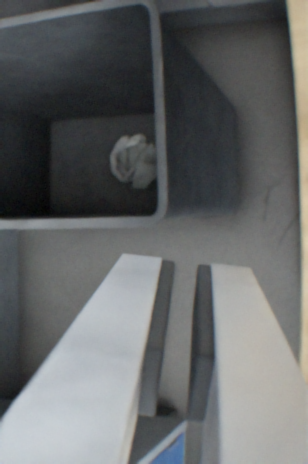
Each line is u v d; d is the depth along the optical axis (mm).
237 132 1339
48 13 875
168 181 833
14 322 1626
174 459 1254
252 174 1326
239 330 71
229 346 67
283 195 1293
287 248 1293
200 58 1372
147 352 68
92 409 54
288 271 1293
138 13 842
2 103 1385
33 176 1508
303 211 460
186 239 1408
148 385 69
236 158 1324
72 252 1553
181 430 1287
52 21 886
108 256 1506
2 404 1498
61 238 1566
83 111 1455
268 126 1303
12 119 1435
